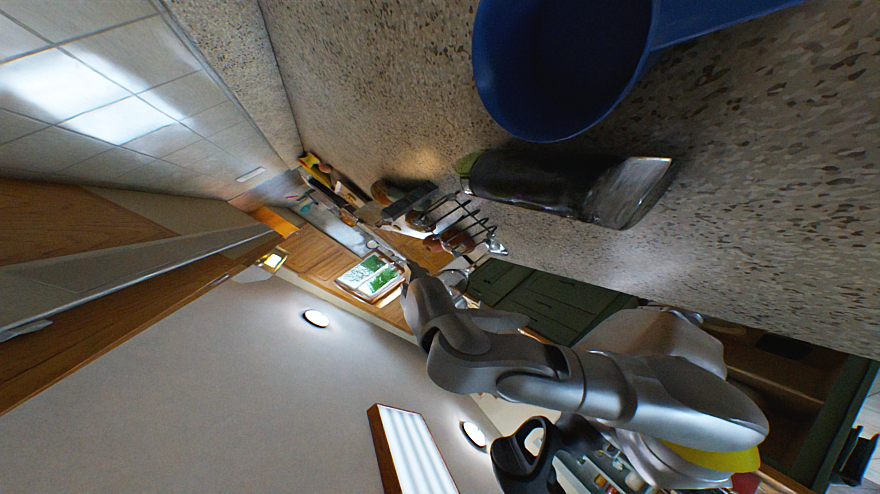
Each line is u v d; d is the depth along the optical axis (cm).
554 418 329.2
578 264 32.4
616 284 30.6
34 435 71.6
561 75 13.8
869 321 15.0
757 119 10.6
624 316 45.7
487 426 334.0
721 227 15.8
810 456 71.1
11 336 16.8
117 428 84.9
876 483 189.5
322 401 164.4
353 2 18.9
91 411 84.4
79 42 22.2
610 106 10.2
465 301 44.2
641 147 14.7
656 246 20.8
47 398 80.2
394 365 309.5
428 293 22.9
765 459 74.5
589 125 11.4
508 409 367.9
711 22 6.8
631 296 142.4
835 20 7.7
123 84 28.4
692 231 17.4
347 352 255.0
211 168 63.8
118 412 89.0
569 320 147.1
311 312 270.5
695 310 25.0
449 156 29.5
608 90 13.0
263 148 70.7
